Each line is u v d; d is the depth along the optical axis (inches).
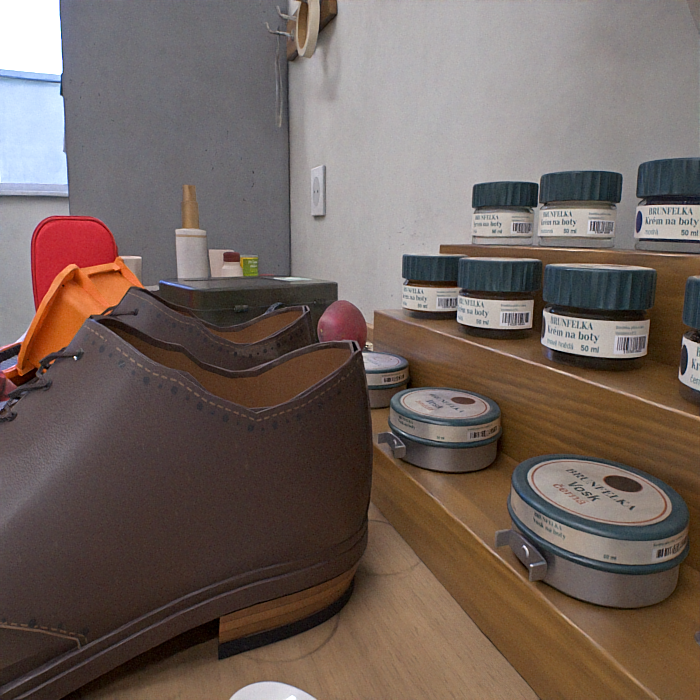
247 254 53.96
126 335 9.46
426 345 16.66
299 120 50.75
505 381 13.12
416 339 17.25
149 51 47.70
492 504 10.71
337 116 41.41
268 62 52.09
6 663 7.17
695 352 8.96
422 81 29.21
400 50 31.39
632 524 7.71
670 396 9.67
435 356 16.18
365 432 10.06
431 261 17.59
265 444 8.51
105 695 8.05
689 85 15.13
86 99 46.23
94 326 8.24
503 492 11.23
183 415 8.03
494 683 8.46
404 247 32.01
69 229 28.23
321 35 43.89
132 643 7.99
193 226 36.85
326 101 43.55
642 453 9.59
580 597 7.84
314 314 32.81
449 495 11.02
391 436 12.88
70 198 46.88
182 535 8.12
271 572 8.83
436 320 17.99
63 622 7.45
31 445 7.64
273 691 7.82
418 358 17.18
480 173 24.71
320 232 46.64
